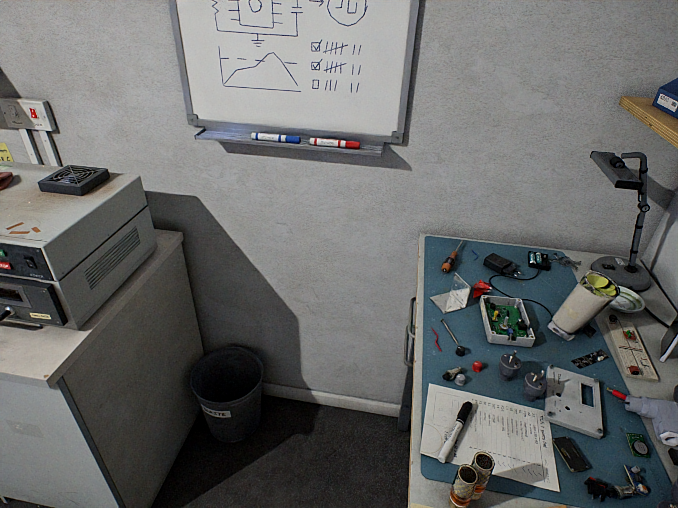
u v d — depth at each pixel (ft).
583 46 3.178
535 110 3.472
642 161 3.025
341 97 3.642
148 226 4.148
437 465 2.242
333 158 3.994
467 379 2.714
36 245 2.947
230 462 5.220
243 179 4.279
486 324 3.048
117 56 3.822
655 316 3.235
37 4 3.695
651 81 3.225
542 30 3.168
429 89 3.524
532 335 2.929
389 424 5.715
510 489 2.151
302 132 3.854
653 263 3.813
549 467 2.248
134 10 3.585
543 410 2.541
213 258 4.902
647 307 3.360
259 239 4.645
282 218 4.449
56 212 3.316
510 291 3.463
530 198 3.878
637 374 2.745
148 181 4.485
